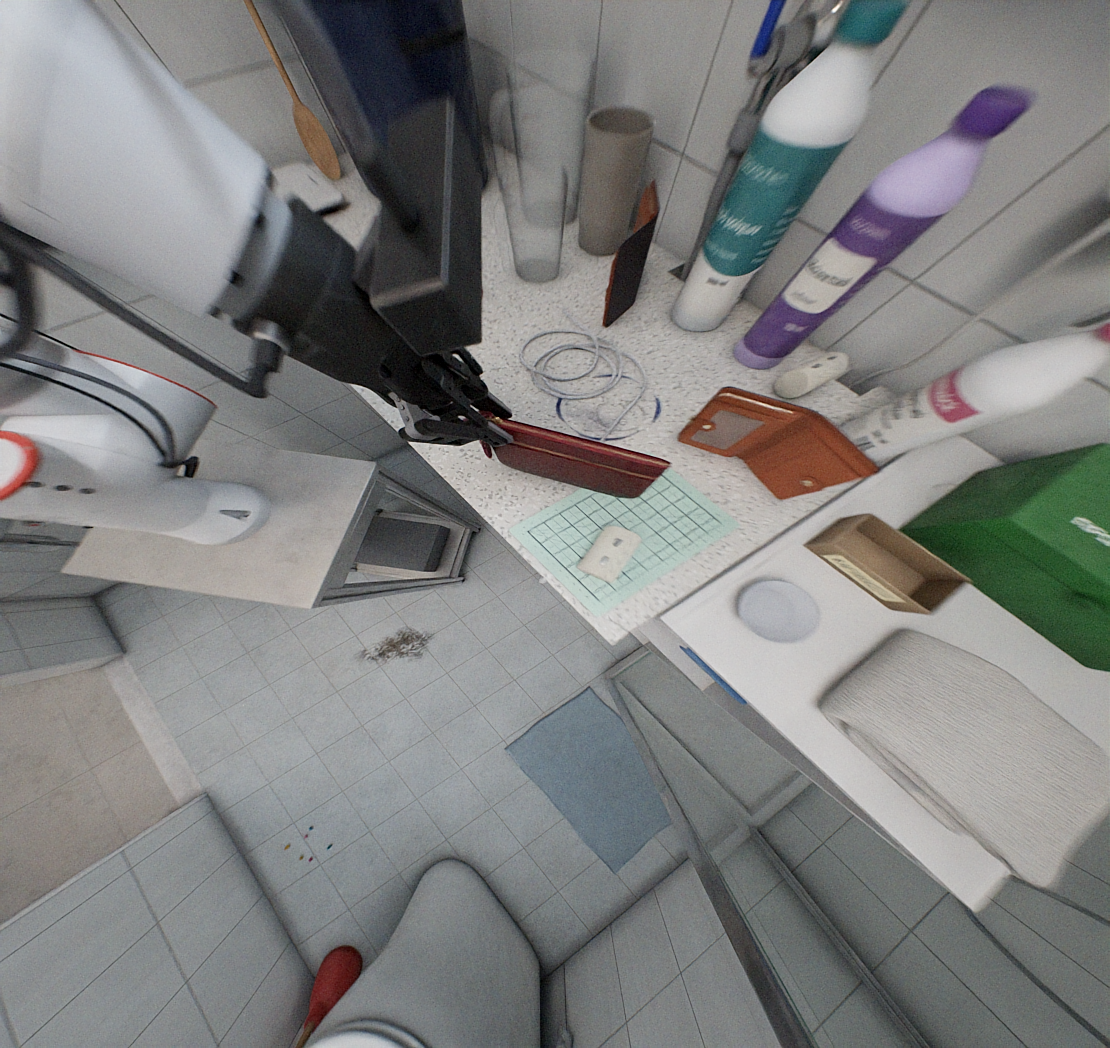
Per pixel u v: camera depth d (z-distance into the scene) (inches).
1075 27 7.53
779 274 15.32
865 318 14.24
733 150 12.23
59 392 10.80
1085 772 9.18
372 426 45.15
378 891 36.15
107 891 28.72
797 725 11.15
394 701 41.95
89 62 2.59
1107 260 9.30
